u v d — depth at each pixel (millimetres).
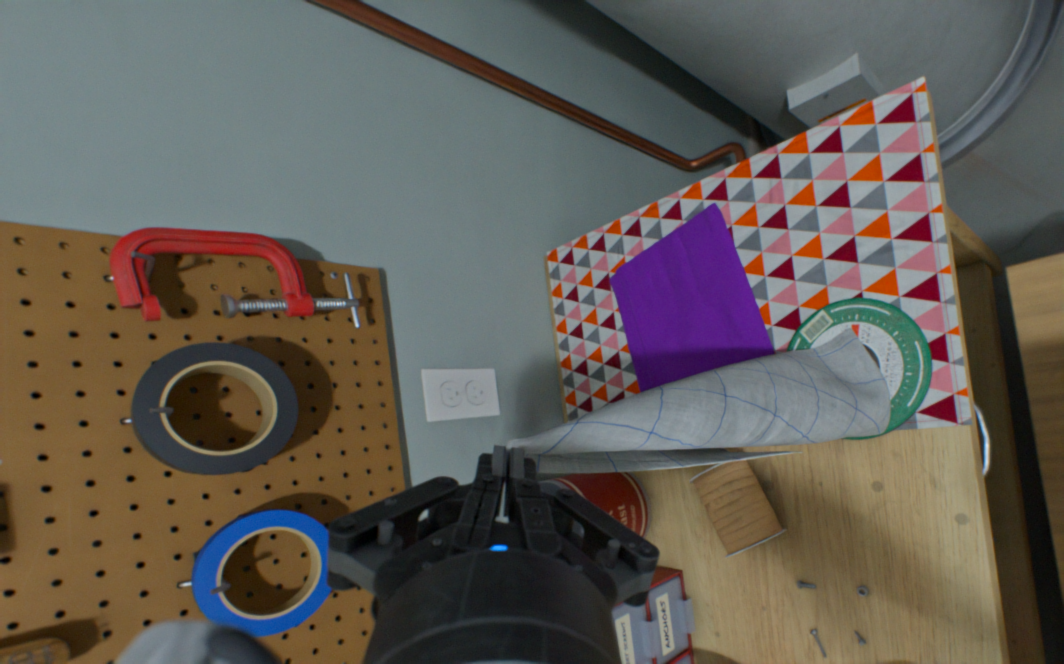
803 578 623
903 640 556
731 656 697
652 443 344
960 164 1242
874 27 825
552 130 933
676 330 705
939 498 524
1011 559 1031
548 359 872
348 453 606
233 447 527
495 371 793
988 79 1110
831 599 603
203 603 457
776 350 624
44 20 478
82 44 495
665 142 1190
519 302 840
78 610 438
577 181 967
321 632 567
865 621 580
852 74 873
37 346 437
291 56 629
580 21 1019
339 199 652
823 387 482
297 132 625
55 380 442
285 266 536
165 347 497
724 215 656
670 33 799
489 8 858
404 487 649
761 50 823
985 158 1210
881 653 571
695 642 733
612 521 233
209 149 559
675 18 752
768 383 438
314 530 520
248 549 527
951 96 1085
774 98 983
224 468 460
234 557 518
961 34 940
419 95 748
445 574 148
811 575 617
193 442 505
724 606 698
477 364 772
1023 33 1096
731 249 644
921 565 539
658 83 1194
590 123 959
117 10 516
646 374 739
